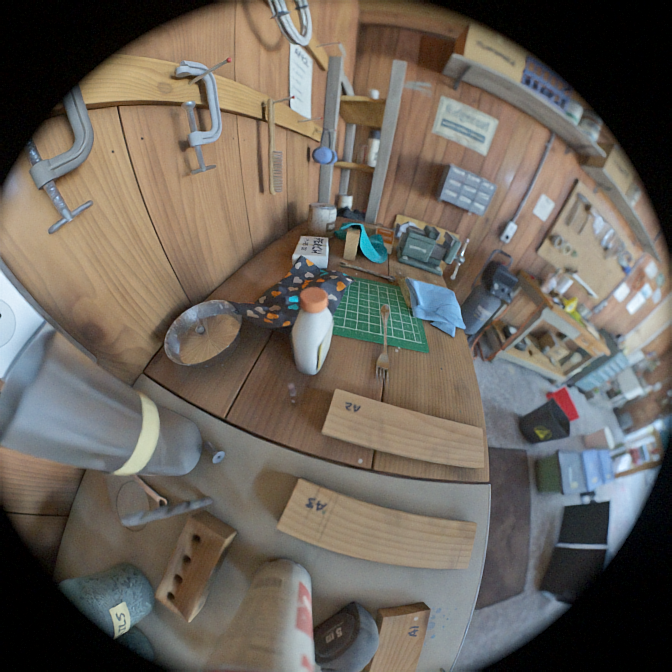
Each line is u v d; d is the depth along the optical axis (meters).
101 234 0.117
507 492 0.736
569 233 0.610
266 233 0.534
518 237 0.944
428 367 0.299
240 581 0.098
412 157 0.872
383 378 0.290
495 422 1.102
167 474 0.137
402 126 0.709
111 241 0.136
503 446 0.969
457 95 0.382
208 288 0.375
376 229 0.595
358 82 0.511
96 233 0.110
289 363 0.285
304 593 0.078
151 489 0.138
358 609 0.076
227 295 0.382
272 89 0.211
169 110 0.093
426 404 0.255
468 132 0.561
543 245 0.838
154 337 0.263
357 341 0.323
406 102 0.555
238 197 0.347
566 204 0.488
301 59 0.180
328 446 0.213
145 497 0.132
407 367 0.296
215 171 0.248
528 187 0.617
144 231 0.180
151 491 0.136
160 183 0.164
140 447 0.097
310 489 0.165
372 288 0.429
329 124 0.522
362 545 0.127
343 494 0.177
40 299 0.062
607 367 0.757
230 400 0.238
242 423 0.220
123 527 0.094
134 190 0.132
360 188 1.189
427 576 0.103
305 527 0.138
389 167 0.989
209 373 0.260
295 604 0.060
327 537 0.133
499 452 0.939
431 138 0.709
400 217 1.272
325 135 0.572
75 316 0.114
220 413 0.224
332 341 0.319
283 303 0.364
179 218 0.231
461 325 0.371
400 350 0.318
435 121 0.598
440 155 0.783
